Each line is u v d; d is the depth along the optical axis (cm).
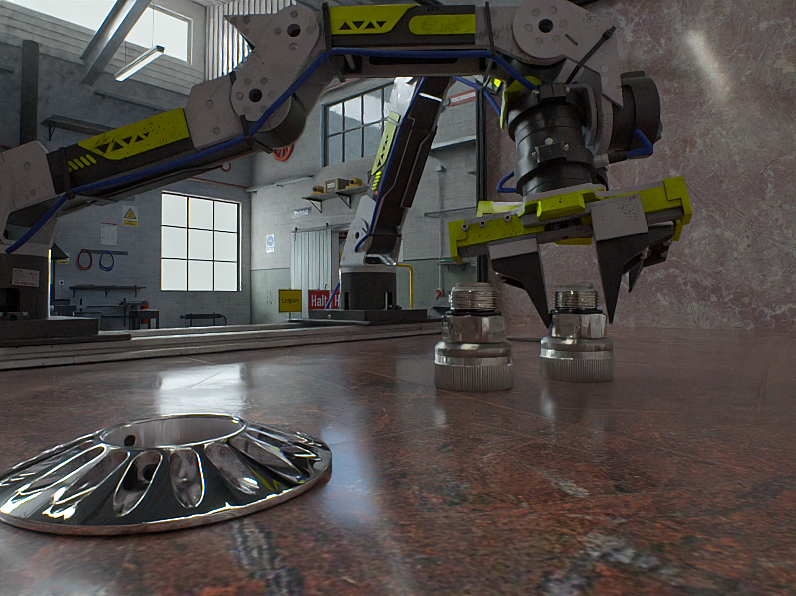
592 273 112.9
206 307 1172.9
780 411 27.1
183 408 28.9
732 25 95.5
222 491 14.9
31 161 46.4
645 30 105.6
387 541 13.0
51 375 41.1
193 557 12.2
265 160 1224.3
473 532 13.5
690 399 30.8
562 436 22.9
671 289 102.6
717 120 97.3
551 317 39.5
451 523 14.1
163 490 14.5
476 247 44.7
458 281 877.3
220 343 59.7
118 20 878.4
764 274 92.4
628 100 42.9
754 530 13.3
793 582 10.8
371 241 83.4
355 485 17.0
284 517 14.5
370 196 82.2
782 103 90.5
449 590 10.8
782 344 65.0
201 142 45.3
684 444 21.4
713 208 97.8
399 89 76.9
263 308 1225.4
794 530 13.2
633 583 10.9
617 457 19.8
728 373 40.9
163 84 1094.6
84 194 46.9
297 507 15.2
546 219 41.8
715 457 19.5
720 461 19.0
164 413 27.6
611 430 23.8
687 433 23.1
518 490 16.5
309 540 13.1
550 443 21.8
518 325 114.1
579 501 15.5
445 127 895.6
